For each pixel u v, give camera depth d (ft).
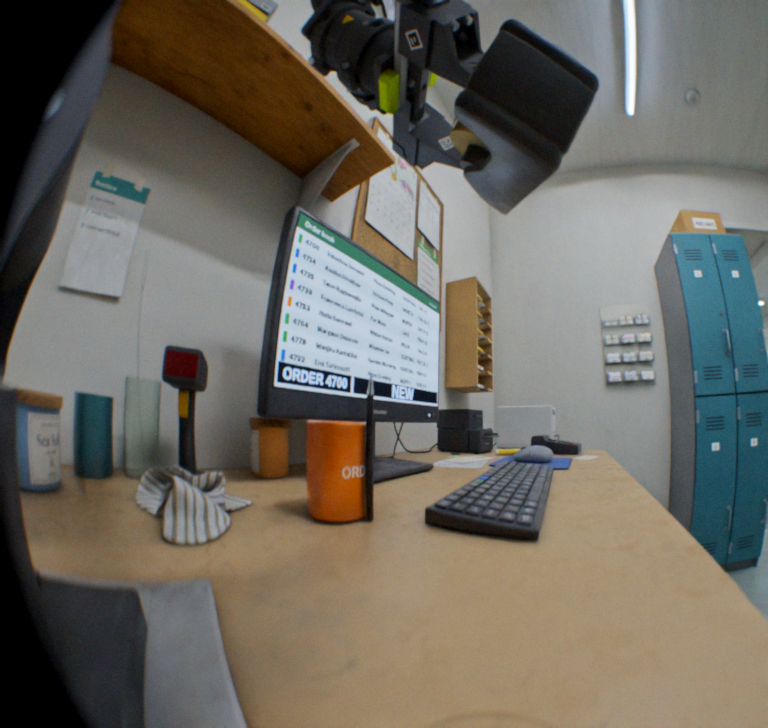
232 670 0.195
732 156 3.543
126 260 0.687
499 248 7.162
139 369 0.839
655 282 5.195
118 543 0.266
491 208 7.393
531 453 2.248
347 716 0.199
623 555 0.577
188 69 0.561
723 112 2.651
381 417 1.890
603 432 5.562
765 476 2.616
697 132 3.599
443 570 0.606
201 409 1.224
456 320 4.347
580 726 0.176
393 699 0.239
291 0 1.145
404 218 3.304
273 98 1.085
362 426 0.943
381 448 2.879
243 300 1.506
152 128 0.602
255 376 1.608
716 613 0.250
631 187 5.510
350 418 1.636
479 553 0.699
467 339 4.226
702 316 3.554
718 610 0.253
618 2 1.810
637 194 5.431
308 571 0.524
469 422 3.169
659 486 4.804
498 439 5.041
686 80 2.572
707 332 3.496
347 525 0.848
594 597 0.436
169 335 1.020
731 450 3.094
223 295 1.360
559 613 0.411
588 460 2.274
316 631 0.341
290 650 0.280
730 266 3.231
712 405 3.375
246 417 1.529
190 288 1.132
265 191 1.568
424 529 0.873
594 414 5.699
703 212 3.723
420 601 0.475
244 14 0.478
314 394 1.400
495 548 0.727
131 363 0.788
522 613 0.428
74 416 0.363
